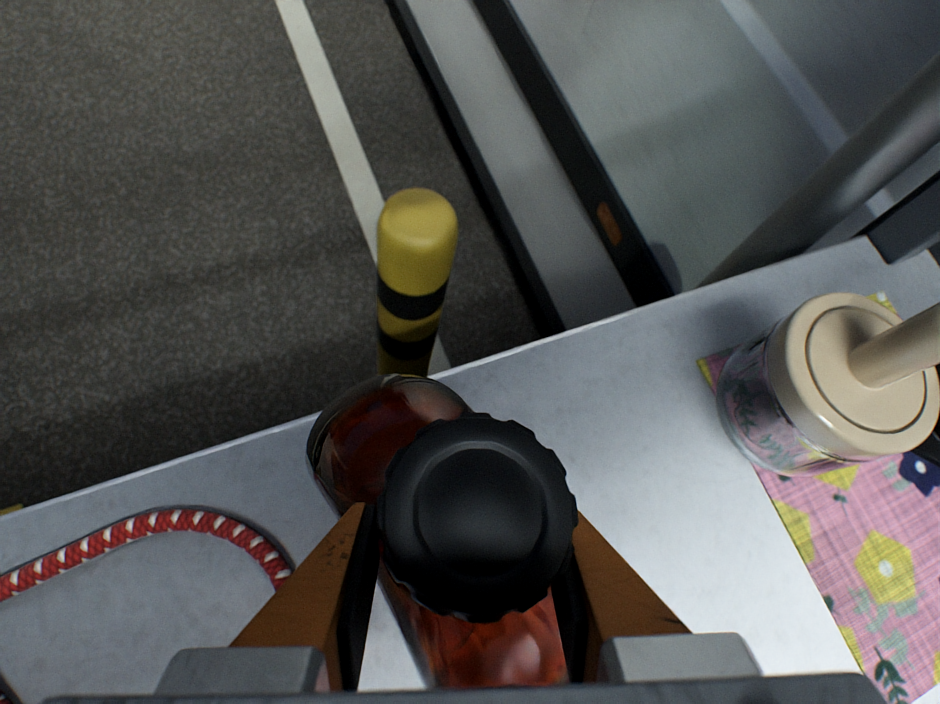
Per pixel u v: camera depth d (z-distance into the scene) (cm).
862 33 61.9
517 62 129.9
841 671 5.4
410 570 8.4
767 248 47.8
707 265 94.7
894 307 39.4
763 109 75.5
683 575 30.2
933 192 36.3
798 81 70.4
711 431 33.6
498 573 8.6
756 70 74.6
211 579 26.6
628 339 35.0
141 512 27.2
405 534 8.5
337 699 5.1
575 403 32.9
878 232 40.5
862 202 40.7
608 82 104.1
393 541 8.5
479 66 152.4
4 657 24.1
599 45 103.2
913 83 33.9
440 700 5.1
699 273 97.1
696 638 7.3
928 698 29.8
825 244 73.0
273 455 29.2
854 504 33.1
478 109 161.5
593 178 115.7
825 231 44.1
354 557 9.8
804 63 69.3
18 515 26.3
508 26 128.7
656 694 5.1
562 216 135.4
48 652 24.5
